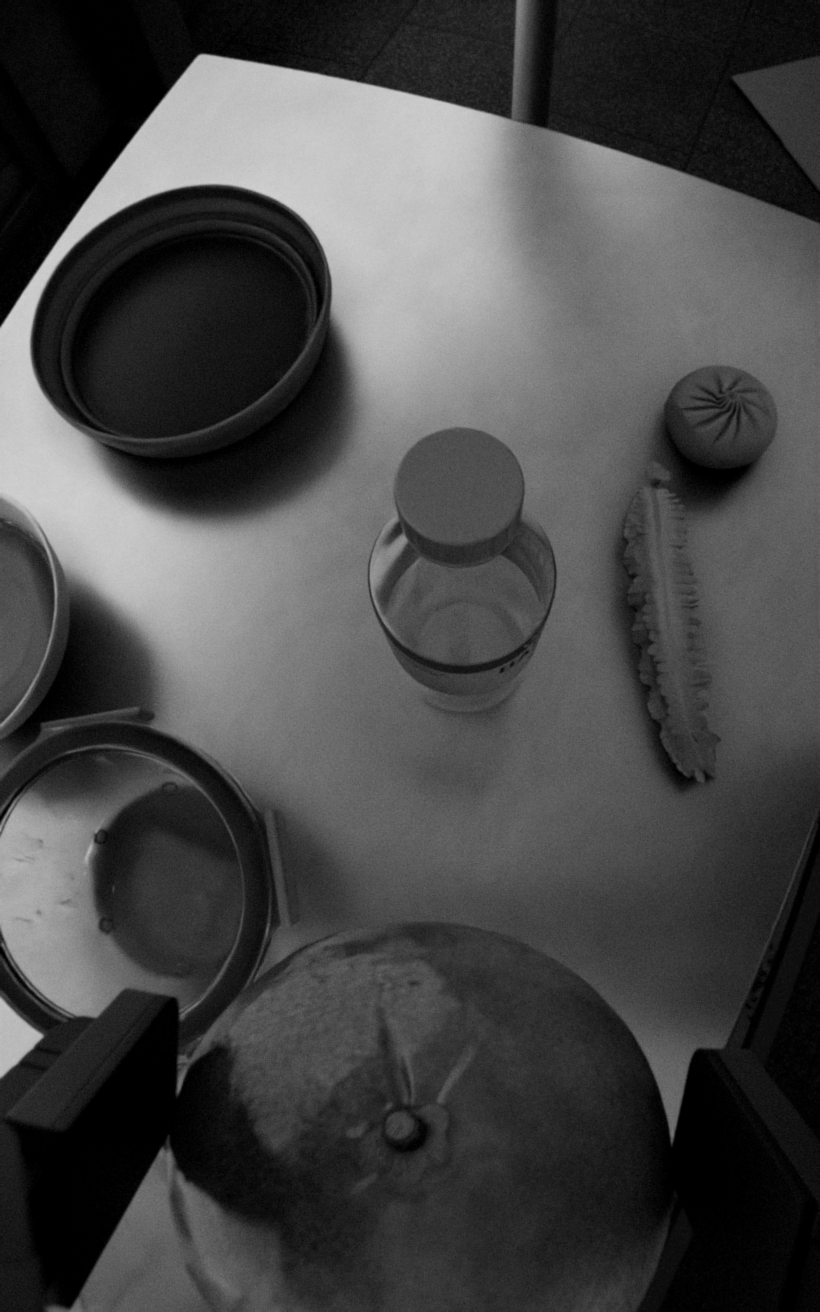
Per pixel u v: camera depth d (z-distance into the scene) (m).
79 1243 0.069
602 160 0.480
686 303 0.452
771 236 0.460
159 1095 0.096
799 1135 0.076
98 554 0.440
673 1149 0.100
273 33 1.800
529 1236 0.075
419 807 0.399
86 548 0.441
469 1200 0.076
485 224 0.473
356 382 0.453
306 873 0.395
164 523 0.441
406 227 0.476
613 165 0.479
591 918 0.382
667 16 1.741
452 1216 0.075
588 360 0.447
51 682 0.395
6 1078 0.079
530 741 0.403
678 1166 0.097
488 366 0.450
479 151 0.487
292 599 0.427
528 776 0.399
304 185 0.489
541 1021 0.092
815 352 0.441
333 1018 0.091
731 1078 0.089
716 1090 0.090
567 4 1.766
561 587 0.419
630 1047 0.097
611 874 0.386
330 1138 0.080
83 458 0.454
